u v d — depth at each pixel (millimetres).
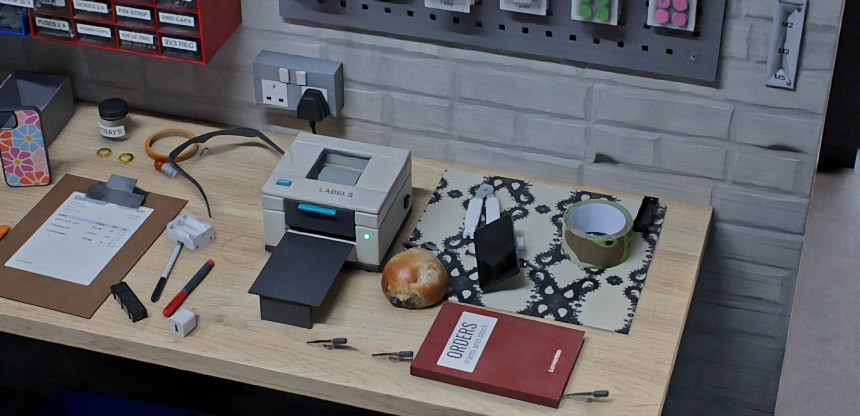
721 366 2713
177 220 2457
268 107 2688
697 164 2495
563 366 2187
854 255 3904
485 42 2469
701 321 2670
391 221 2399
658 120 2471
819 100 2366
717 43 2348
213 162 2638
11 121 2737
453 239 2454
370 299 2337
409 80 2570
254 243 2451
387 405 2180
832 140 4122
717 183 2506
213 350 2243
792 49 2323
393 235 2425
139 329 2281
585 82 2474
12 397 3235
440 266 2319
